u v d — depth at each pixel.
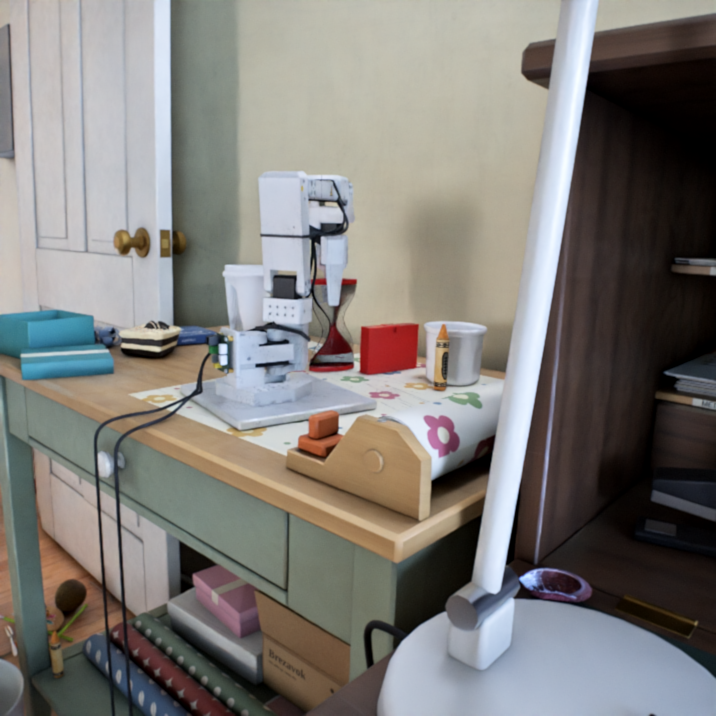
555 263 0.259
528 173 0.940
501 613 0.297
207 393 0.740
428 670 0.294
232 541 0.596
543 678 0.286
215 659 1.135
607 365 0.482
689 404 0.573
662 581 0.416
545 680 0.285
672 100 0.408
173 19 1.493
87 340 0.997
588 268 0.425
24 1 1.607
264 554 0.564
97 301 1.478
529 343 0.265
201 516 0.627
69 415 0.815
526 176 0.943
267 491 0.518
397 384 0.863
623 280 0.480
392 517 0.458
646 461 0.606
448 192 1.038
